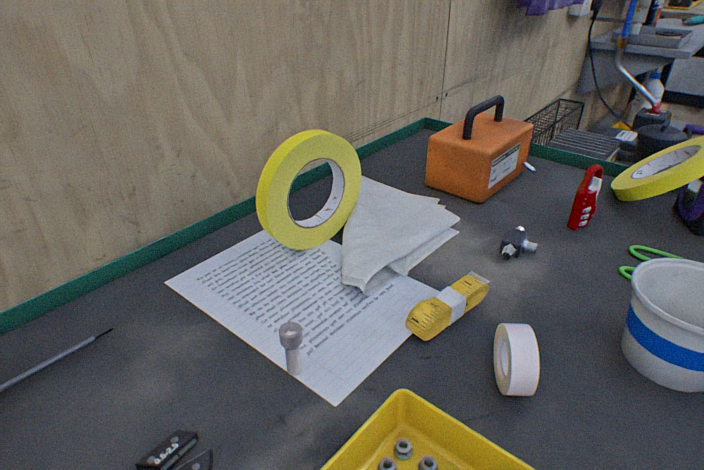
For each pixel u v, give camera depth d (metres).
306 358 0.400
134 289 0.480
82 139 0.471
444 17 0.886
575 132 1.088
